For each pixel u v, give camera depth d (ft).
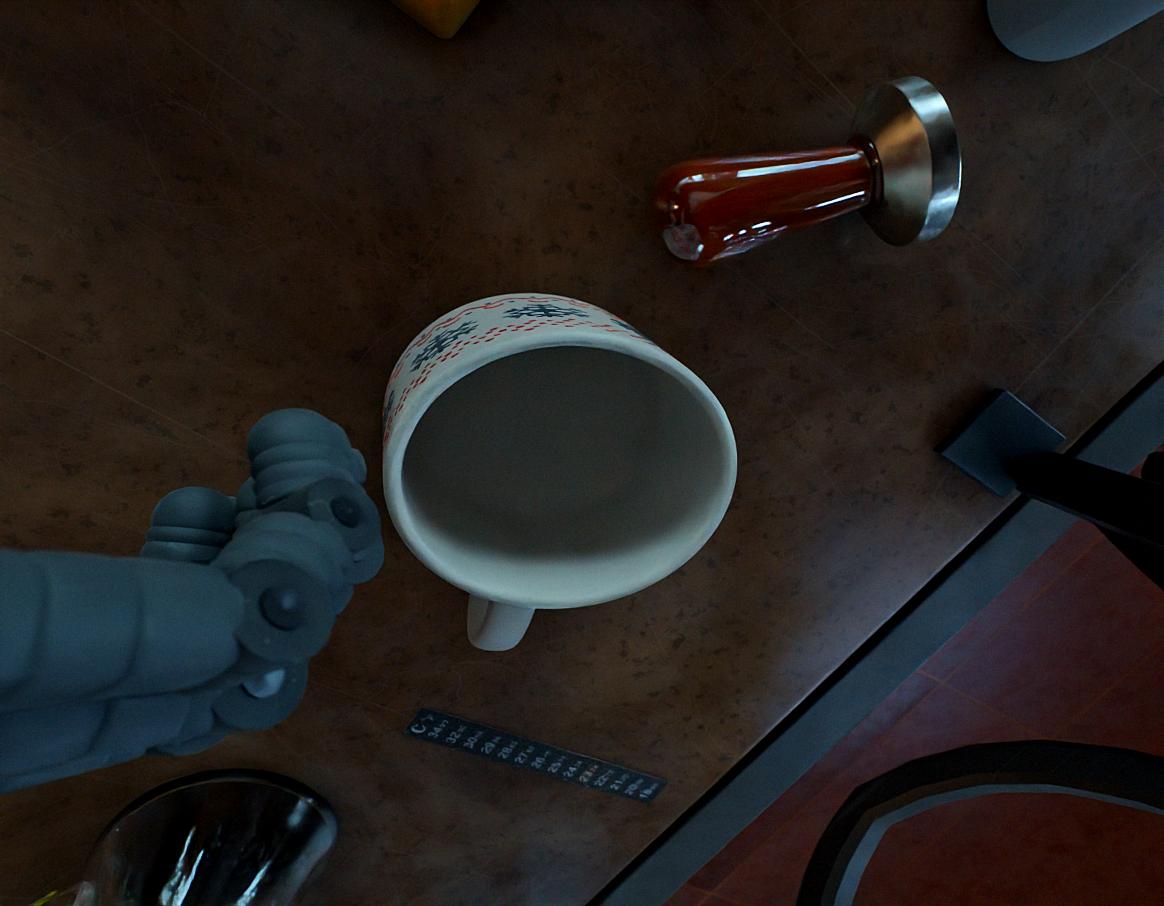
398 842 1.060
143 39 0.663
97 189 0.694
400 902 1.103
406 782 1.022
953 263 0.889
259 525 0.233
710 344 0.868
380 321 0.787
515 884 1.135
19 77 0.661
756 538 0.983
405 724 0.986
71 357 0.742
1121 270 0.937
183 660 0.175
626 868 1.234
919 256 0.878
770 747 1.175
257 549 0.219
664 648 1.022
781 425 0.927
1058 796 4.430
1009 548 1.116
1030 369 0.966
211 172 0.706
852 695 1.166
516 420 0.831
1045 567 3.740
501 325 0.579
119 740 0.205
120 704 0.204
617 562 0.663
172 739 0.224
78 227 0.702
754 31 0.752
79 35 0.657
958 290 0.904
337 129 0.713
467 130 0.735
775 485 0.958
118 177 0.694
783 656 1.068
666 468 0.764
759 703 1.092
